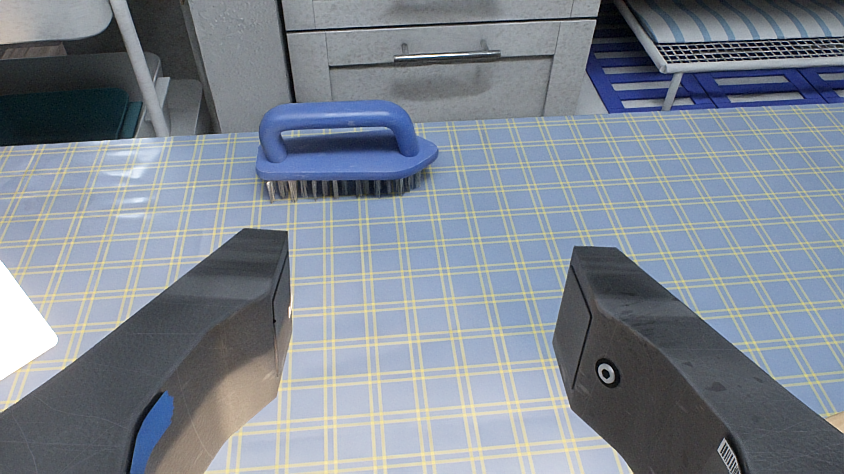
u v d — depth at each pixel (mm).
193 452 101
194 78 1255
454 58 998
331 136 587
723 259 538
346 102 542
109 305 500
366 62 1036
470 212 574
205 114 1178
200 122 1135
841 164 625
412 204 580
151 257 534
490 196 588
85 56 1118
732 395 93
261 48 965
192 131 1195
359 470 412
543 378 459
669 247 547
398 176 560
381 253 539
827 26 1231
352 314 496
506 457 419
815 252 545
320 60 1024
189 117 1225
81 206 575
